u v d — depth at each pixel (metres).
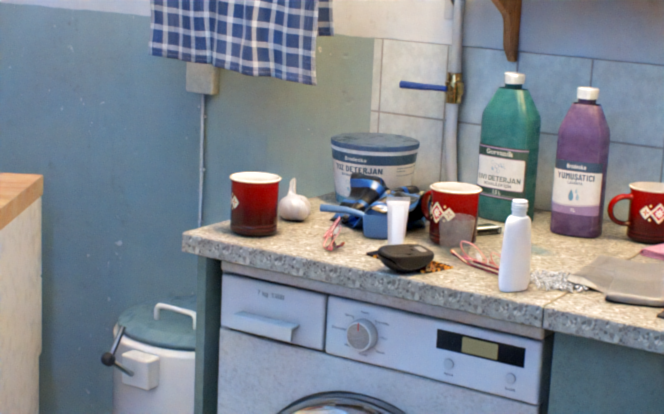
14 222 2.274
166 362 2.528
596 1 2.390
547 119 2.467
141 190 3.049
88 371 3.233
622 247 2.229
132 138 3.039
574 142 2.257
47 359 3.305
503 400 1.979
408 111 2.625
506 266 1.903
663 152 2.356
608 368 1.862
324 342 2.143
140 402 2.573
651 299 1.864
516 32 2.460
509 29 2.437
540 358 1.932
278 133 2.815
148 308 2.712
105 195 3.112
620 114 2.388
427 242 2.199
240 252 2.130
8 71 3.224
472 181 2.572
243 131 2.864
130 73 3.013
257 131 2.844
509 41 2.444
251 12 2.351
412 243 2.187
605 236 2.306
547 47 2.455
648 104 2.357
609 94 2.393
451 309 2.002
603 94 2.400
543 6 2.446
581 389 1.890
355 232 2.247
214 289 2.264
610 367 1.860
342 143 2.407
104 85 3.061
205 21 2.437
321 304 2.128
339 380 2.137
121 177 3.076
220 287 2.278
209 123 2.911
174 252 3.024
